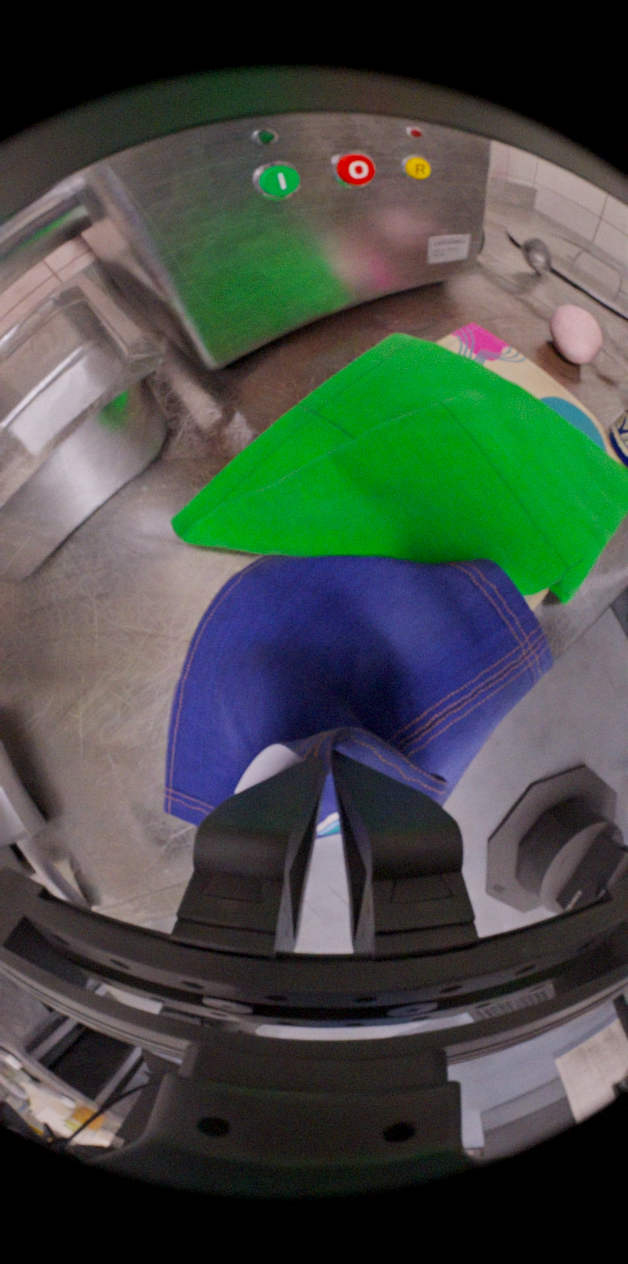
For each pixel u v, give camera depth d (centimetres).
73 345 28.9
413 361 22.5
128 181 5.3
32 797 25.8
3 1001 44.7
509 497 20.0
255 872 6.0
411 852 5.8
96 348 30.1
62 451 17.9
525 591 19.2
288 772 10.5
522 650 18.9
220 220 10.5
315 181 8.7
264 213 10.8
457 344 22.4
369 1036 31.2
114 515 26.3
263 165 6.8
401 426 21.7
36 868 21.8
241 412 25.3
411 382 22.3
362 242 15.1
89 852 24.2
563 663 33.9
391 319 24.0
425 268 18.9
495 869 32.0
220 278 15.1
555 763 32.9
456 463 20.9
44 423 29.9
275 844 6.2
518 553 19.3
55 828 25.1
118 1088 39.5
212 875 6.0
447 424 21.2
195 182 7.0
